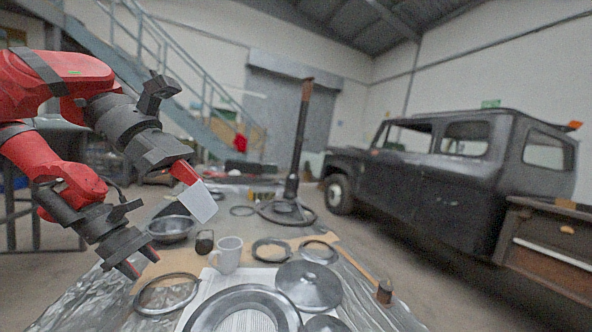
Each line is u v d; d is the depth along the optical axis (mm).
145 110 344
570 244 1317
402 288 1914
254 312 521
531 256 1479
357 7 6291
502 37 4374
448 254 2823
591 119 3160
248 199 1408
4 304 1170
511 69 4167
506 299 2012
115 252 471
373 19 6551
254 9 6719
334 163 3735
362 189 2951
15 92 257
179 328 449
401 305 635
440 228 1869
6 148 434
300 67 7054
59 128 1301
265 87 7184
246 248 808
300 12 7281
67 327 415
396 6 5707
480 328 1592
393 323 561
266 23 6874
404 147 6555
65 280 1395
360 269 786
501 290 2156
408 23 6240
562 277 1338
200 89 6560
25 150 446
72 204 462
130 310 473
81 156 1577
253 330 473
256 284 586
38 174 448
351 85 8452
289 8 7093
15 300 1203
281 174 6959
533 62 3863
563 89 3468
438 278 2184
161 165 347
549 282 1387
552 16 3689
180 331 443
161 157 321
